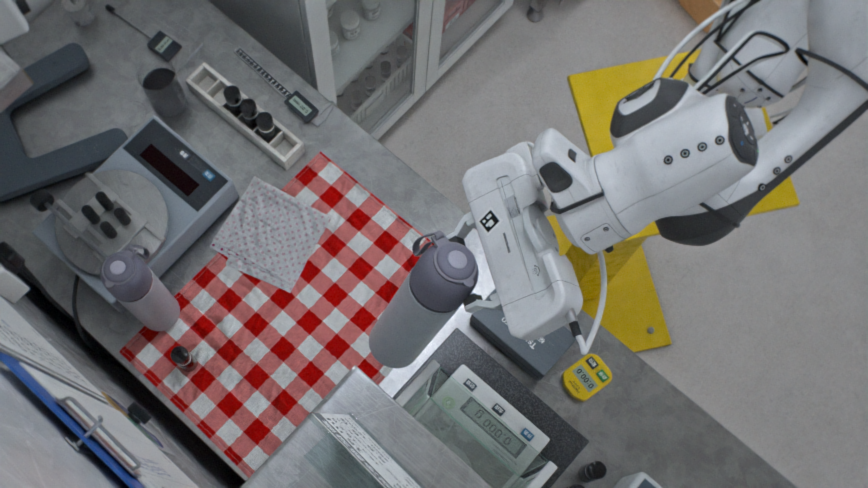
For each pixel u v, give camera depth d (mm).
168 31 1545
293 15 1585
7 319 898
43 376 759
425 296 874
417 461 734
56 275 1431
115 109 1507
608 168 761
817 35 794
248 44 1538
